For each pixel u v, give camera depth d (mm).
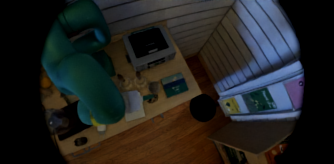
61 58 197
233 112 864
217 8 927
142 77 646
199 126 1512
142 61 636
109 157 1254
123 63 710
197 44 1453
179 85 712
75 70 187
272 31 730
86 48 429
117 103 247
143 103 661
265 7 700
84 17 262
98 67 223
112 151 1279
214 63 1499
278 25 672
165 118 1478
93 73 209
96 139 571
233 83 1317
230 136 1172
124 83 619
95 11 277
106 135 585
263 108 599
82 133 567
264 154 832
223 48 1255
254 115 649
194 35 1199
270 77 524
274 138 739
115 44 737
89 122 246
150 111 654
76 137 555
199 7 822
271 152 772
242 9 872
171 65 753
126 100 341
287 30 626
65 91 209
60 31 197
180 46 1293
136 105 363
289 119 807
